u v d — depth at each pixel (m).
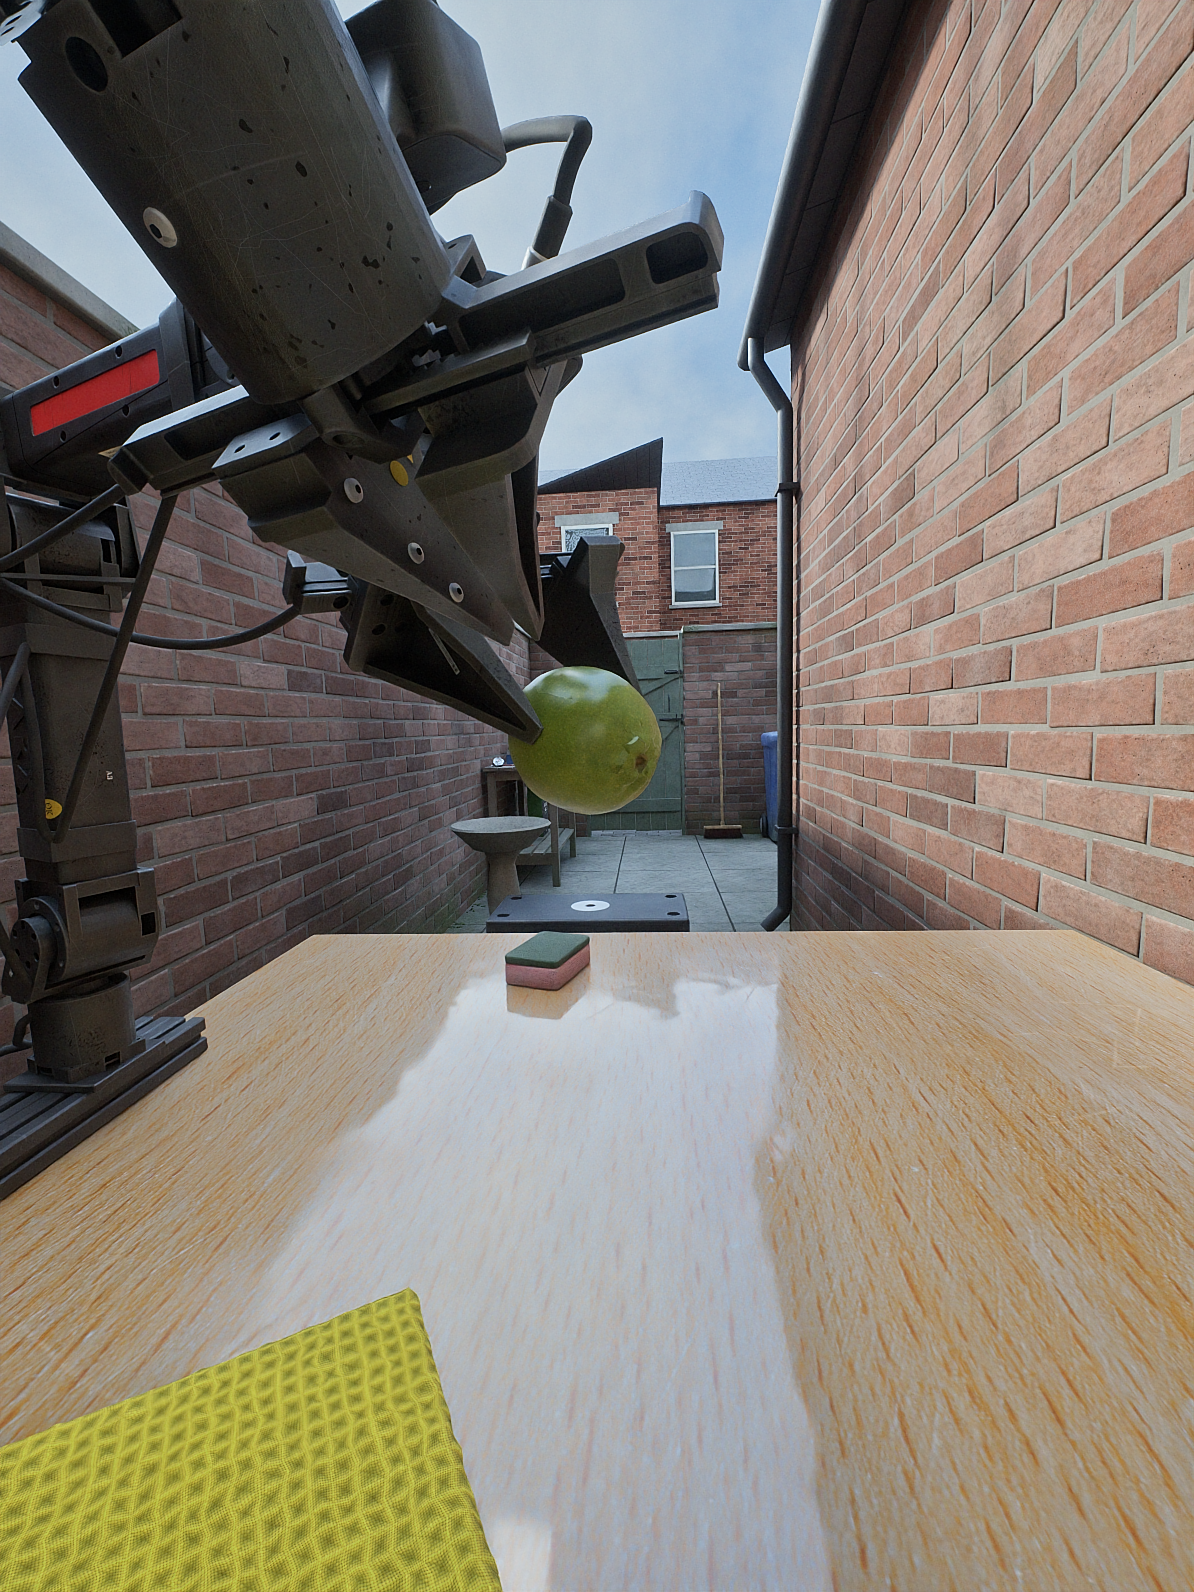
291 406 0.176
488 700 0.267
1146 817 0.845
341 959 0.820
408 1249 0.357
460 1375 0.286
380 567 0.190
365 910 2.396
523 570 0.218
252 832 1.722
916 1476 0.243
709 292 0.140
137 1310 0.324
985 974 0.709
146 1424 0.259
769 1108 0.476
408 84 0.164
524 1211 0.382
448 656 0.270
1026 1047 0.551
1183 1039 0.557
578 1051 0.569
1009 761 1.167
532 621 0.219
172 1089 0.528
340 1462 0.243
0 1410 0.278
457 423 0.163
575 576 0.311
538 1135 0.453
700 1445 0.256
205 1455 0.247
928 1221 0.365
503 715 0.265
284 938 1.862
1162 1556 0.218
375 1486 0.235
